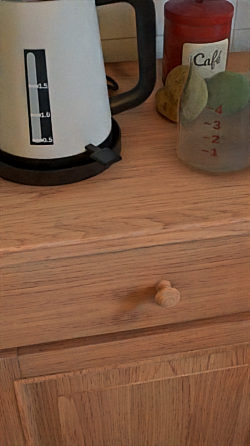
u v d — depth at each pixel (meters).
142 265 0.686
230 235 0.664
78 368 0.777
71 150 0.694
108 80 0.937
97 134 0.708
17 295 0.677
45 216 0.659
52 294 0.686
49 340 0.733
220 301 0.751
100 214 0.661
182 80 0.785
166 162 0.746
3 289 0.667
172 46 0.866
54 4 0.605
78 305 0.706
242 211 0.663
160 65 0.986
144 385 0.830
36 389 0.800
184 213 0.661
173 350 0.793
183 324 0.781
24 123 0.671
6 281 0.661
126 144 0.782
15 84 0.650
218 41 0.850
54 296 0.689
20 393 0.780
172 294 0.687
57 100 0.657
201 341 0.793
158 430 0.907
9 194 0.693
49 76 0.641
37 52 0.626
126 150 0.770
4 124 0.685
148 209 0.668
